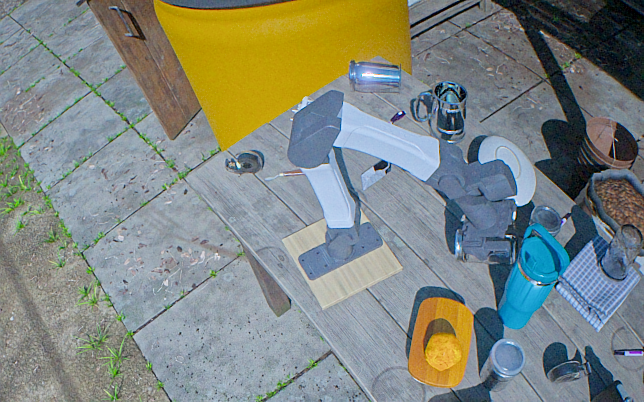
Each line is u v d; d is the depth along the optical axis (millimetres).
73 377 2270
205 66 1496
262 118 1617
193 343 2067
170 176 2375
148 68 2020
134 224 2377
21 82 3281
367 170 1115
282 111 1545
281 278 1132
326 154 724
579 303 807
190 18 1312
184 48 1481
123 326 2233
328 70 1337
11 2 4021
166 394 2057
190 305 2122
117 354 2203
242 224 1215
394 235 1044
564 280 814
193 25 1331
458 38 1926
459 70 1882
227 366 1977
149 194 2396
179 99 2271
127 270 2311
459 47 1911
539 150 1631
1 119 3209
